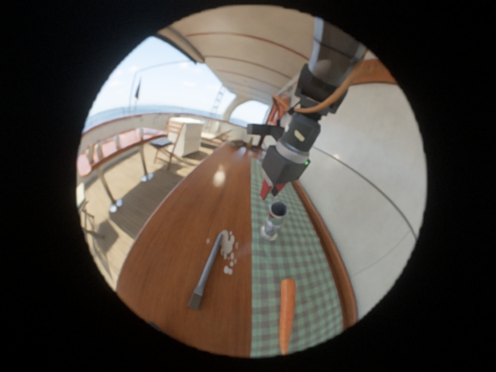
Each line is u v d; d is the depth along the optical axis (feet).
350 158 0.889
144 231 0.437
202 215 0.778
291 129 0.466
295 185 1.902
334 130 1.189
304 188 1.709
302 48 1.270
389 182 0.393
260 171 1.920
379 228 0.403
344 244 0.697
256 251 0.676
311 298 0.386
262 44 1.621
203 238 0.625
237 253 0.623
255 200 1.182
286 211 0.537
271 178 0.660
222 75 5.209
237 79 5.605
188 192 0.913
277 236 0.846
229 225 0.800
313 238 0.921
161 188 3.874
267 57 2.361
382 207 0.433
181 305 0.216
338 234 0.821
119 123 3.078
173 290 0.268
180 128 4.828
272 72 3.495
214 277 0.435
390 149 0.378
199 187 1.030
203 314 0.221
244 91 8.376
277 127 0.698
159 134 2.994
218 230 0.725
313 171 1.579
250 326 0.213
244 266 0.556
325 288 0.450
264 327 0.210
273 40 1.307
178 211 0.706
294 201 1.454
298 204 1.422
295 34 0.794
